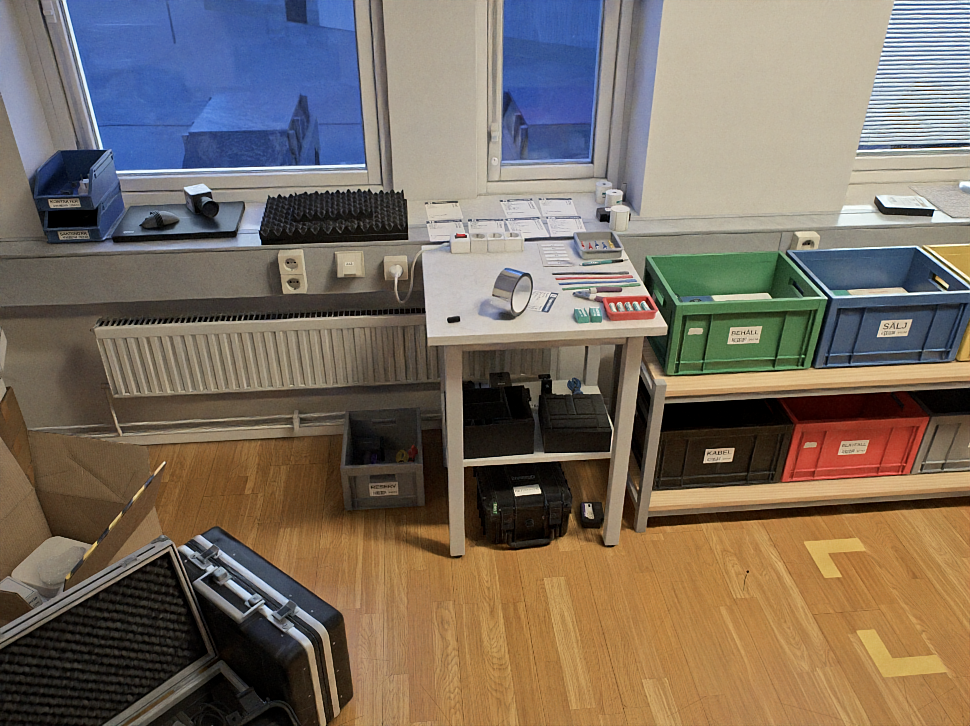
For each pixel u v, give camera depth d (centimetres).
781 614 213.5
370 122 247.1
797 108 234.0
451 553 228.2
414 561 228.6
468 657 201.6
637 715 188.3
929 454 243.1
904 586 221.9
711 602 216.8
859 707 190.4
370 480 240.7
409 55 234.0
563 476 237.8
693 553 231.9
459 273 213.4
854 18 222.2
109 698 167.4
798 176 245.3
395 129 244.8
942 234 247.1
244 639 170.7
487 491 229.7
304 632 169.3
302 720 174.9
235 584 180.0
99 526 224.1
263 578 182.1
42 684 157.6
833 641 206.3
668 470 236.2
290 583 181.0
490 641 205.7
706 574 225.2
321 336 247.0
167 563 174.0
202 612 180.1
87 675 164.5
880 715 188.7
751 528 240.6
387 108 244.2
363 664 199.7
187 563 185.8
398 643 205.0
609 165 260.6
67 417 265.1
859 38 225.2
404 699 191.5
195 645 181.0
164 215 232.7
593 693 193.2
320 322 244.3
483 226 239.8
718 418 263.4
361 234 229.2
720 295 236.9
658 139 234.9
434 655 202.0
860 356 221.1
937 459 244.5
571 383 247.4
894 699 192.3
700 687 194.7
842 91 232.7
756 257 233.3
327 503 248.7
